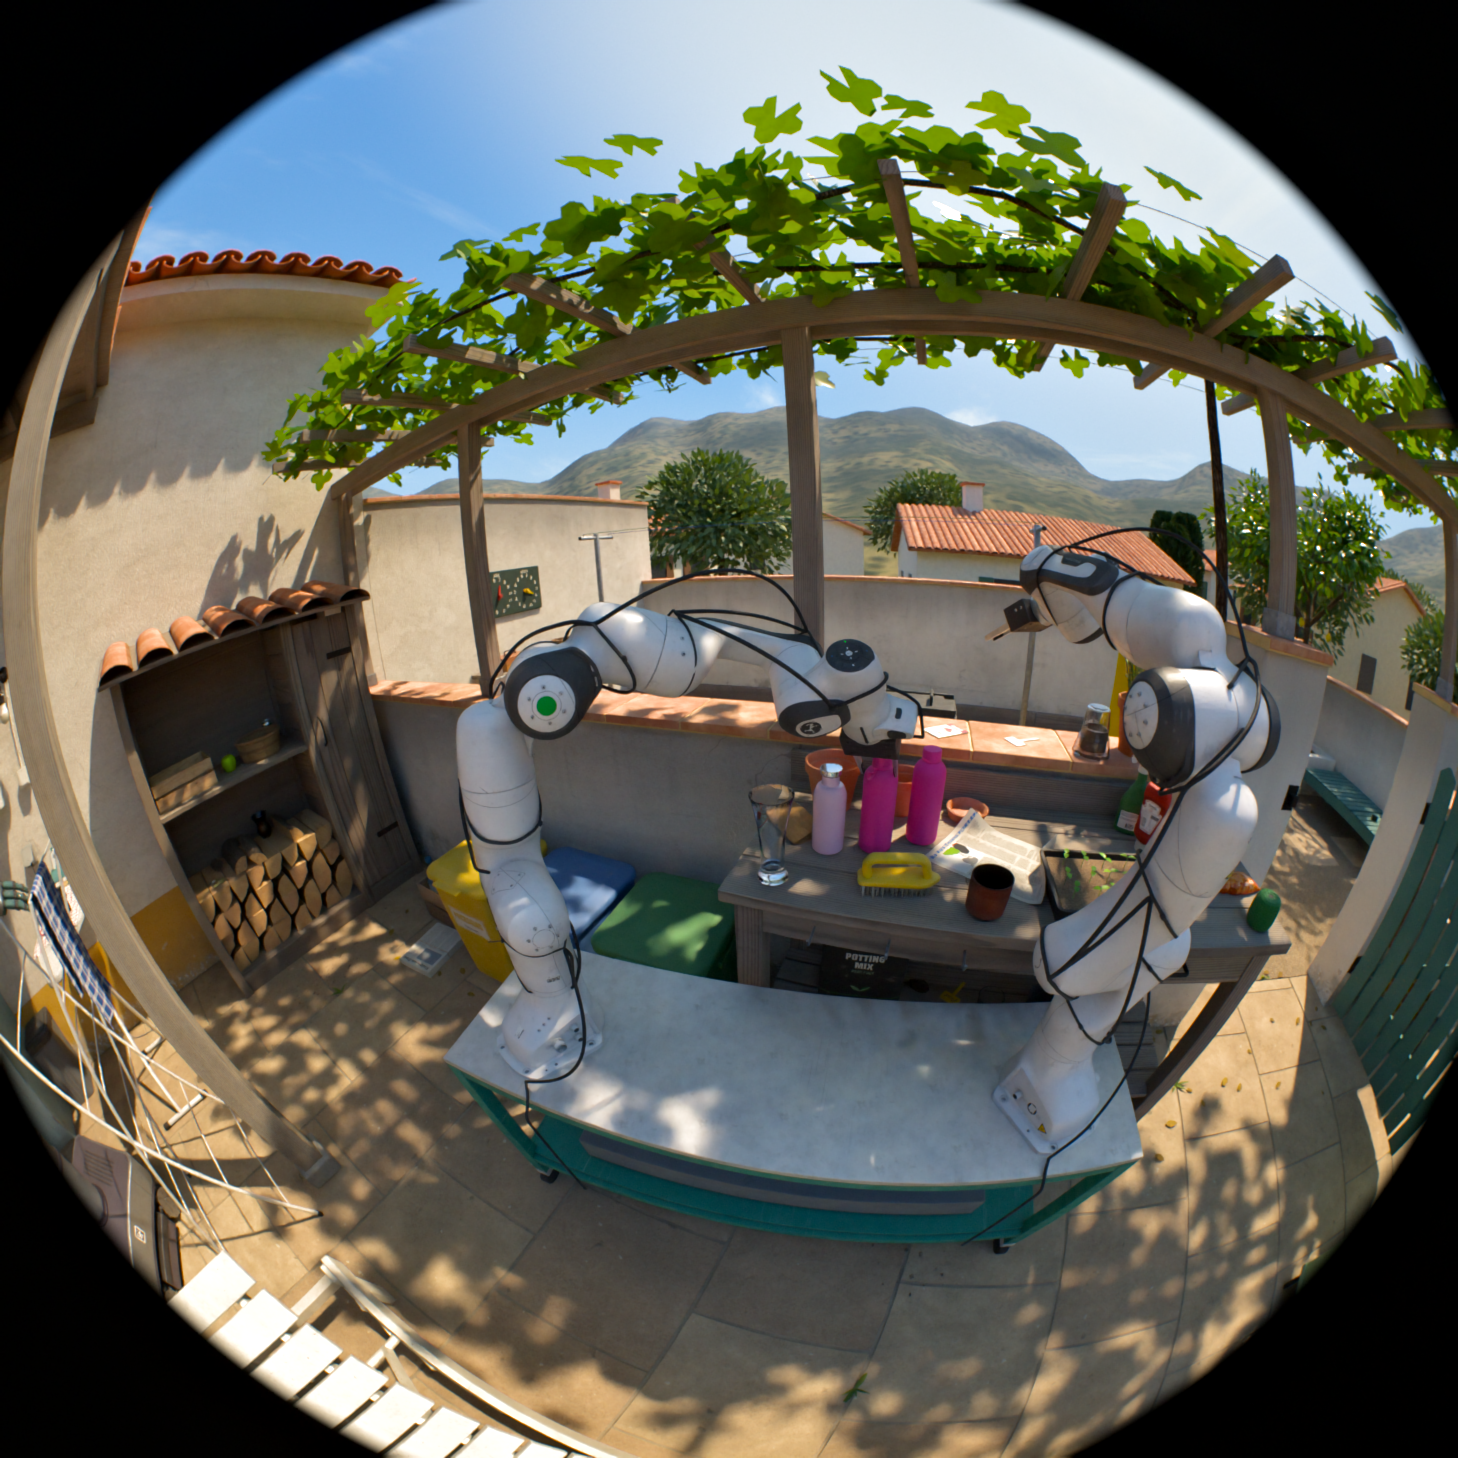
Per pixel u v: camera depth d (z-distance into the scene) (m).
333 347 1.538
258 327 1.034
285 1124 0.676
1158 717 0.343
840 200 0.568
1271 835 0.805
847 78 0.211
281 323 1.151
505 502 3.160
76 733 0.717
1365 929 0.599
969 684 4.122
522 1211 0.837
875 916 0.835
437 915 1.994
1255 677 0.302
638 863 1.777
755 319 0.989
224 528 1.363
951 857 0.977
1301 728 0.690
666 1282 0.682
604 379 1.296
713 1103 0.667
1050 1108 0.496
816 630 1.291
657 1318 0.575
